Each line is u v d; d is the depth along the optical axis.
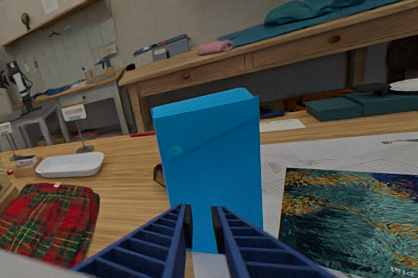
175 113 0.250
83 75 2.290
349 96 0.450
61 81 2.437
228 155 0.245
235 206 0.264
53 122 2.743
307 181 0.344
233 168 0.248
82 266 0.055
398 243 0.240
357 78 1.389
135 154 0.606
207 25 1.681
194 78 1.366
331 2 1.108
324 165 0.359
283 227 0.297
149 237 0.075
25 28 2.385
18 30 2.434
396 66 1.313
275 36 1.143
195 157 0.260
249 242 0.066
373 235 0.254
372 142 0.366
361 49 1.332
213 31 1.680
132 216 0.413
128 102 2.152
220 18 1.631
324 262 0.248
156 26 1.833
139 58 1.719
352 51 1.367
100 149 0.712
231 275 0.065
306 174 0.356
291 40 1.076
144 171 0.523
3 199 0.602
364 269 0.231
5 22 2.466
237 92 0.232
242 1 1.541
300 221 0.296
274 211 0.322
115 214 0.433
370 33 0.987
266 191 0.356
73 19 2.102
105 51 2.075
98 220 0.435
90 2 1.949
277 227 0.300
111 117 2.358
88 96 1.957
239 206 0.262
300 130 0.455
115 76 1.807
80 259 0.364
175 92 1.974
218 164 0.253
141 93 1.549
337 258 0.247
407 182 0.291
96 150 0.716
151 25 1.846
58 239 0.407
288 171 0.374
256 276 0.051
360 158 0.347
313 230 0.281
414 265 0.220
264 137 0.476
